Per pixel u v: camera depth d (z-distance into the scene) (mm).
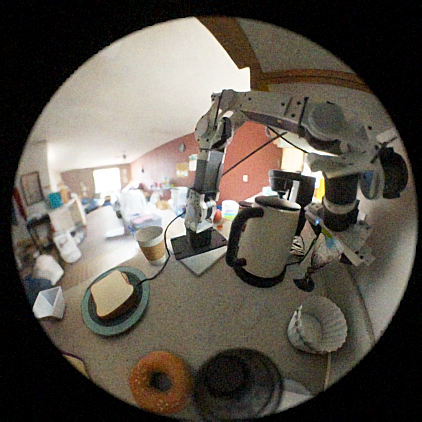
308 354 73
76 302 108
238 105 138
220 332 147
